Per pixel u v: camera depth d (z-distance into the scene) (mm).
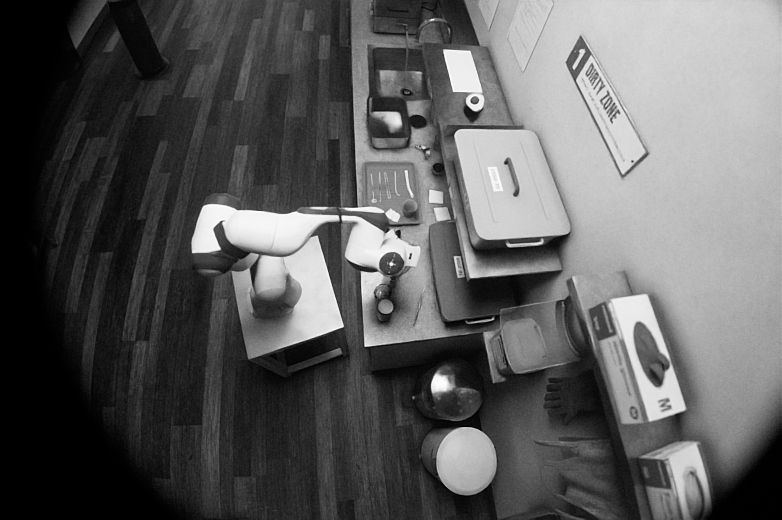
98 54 2979
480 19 1743
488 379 1822
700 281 651
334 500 1721
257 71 3185
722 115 593
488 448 1527
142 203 2350
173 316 2032
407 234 1603
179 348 1950
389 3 2140
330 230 2520
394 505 1758
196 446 1713
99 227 2197
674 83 692
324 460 1814
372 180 1705
